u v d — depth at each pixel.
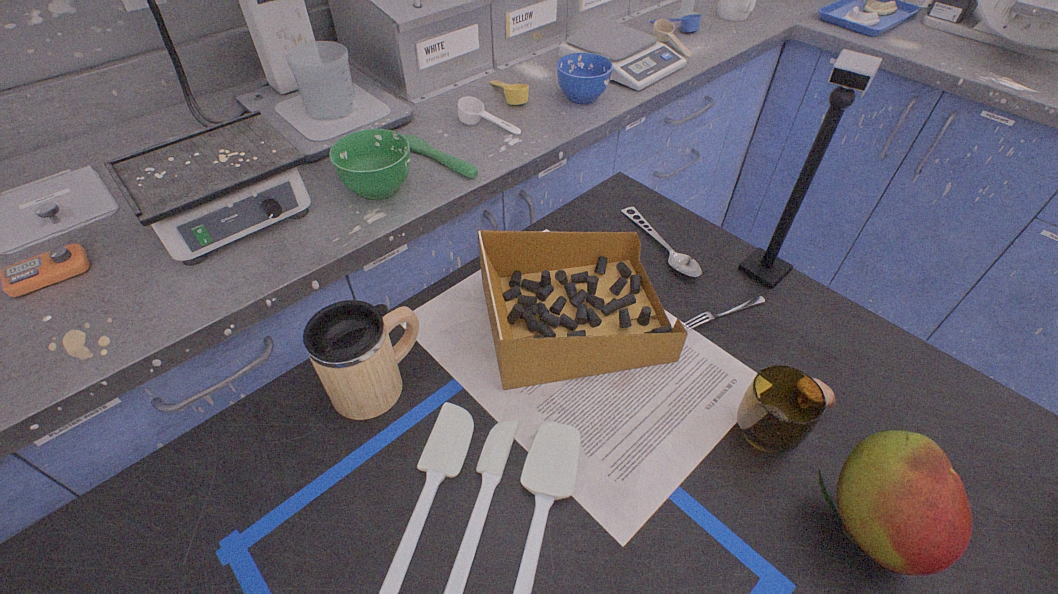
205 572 0.548
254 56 1.144
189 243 0.751
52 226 0.830
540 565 0.554
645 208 0.949
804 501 0.599
